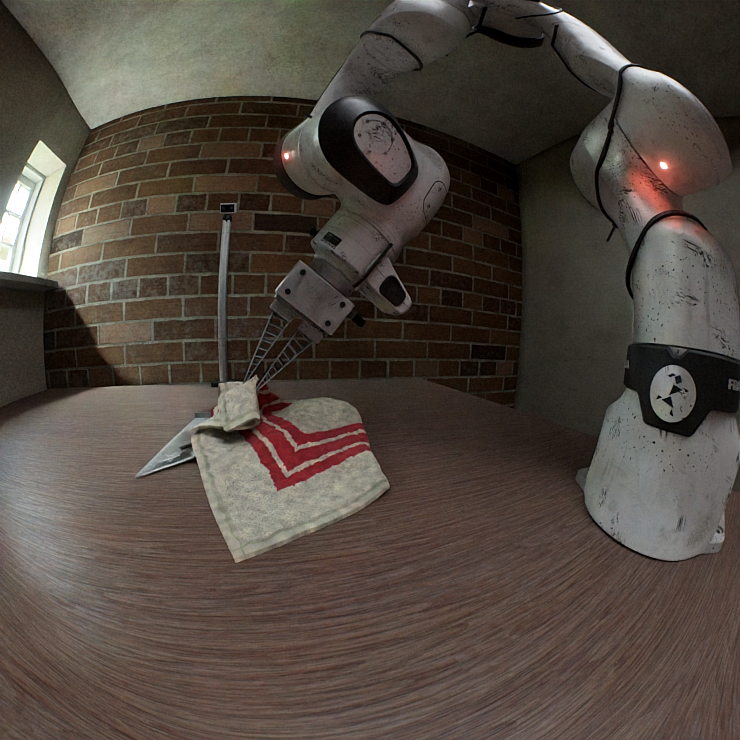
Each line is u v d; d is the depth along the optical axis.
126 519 0.151
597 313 0.877
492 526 0.180
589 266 0.879
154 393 0.576
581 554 0.136
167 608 0.094
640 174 0.117
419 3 0.101
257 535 0.160
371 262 0.265
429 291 1.086
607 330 0.842
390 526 0.186
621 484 0.151
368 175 0.209
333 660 0.086
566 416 1.046
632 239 0.142
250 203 0.812
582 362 0.964
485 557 0.149
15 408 0.316
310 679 0.075
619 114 0.091
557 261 1.027
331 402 0.353
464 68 0.556
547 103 0.611
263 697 0.062
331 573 0.140
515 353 1.297
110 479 0.197
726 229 0.232
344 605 0.118
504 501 0.211
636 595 0.086
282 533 0.166
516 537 0.165
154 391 0.598
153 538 0.142
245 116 0.721
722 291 0.073
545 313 1.130
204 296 0.824
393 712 0.061
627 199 0.133
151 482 0.209
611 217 0.178
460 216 1.075
